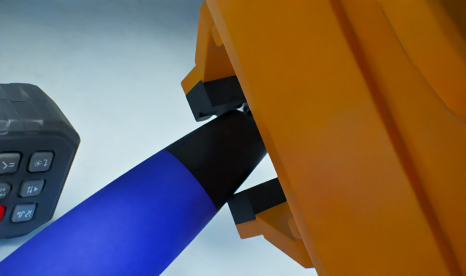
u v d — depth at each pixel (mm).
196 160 136
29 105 193
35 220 211
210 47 140
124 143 308
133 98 362
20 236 213
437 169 78
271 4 98
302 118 99
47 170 199
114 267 122
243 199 146
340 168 94
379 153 85
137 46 448
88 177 267
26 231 212
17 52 357
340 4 87
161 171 134
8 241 212
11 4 425
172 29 523
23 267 119
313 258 109
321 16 88
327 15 87
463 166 74
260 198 145
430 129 78
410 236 83
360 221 93
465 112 59
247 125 145
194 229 136
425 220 80
